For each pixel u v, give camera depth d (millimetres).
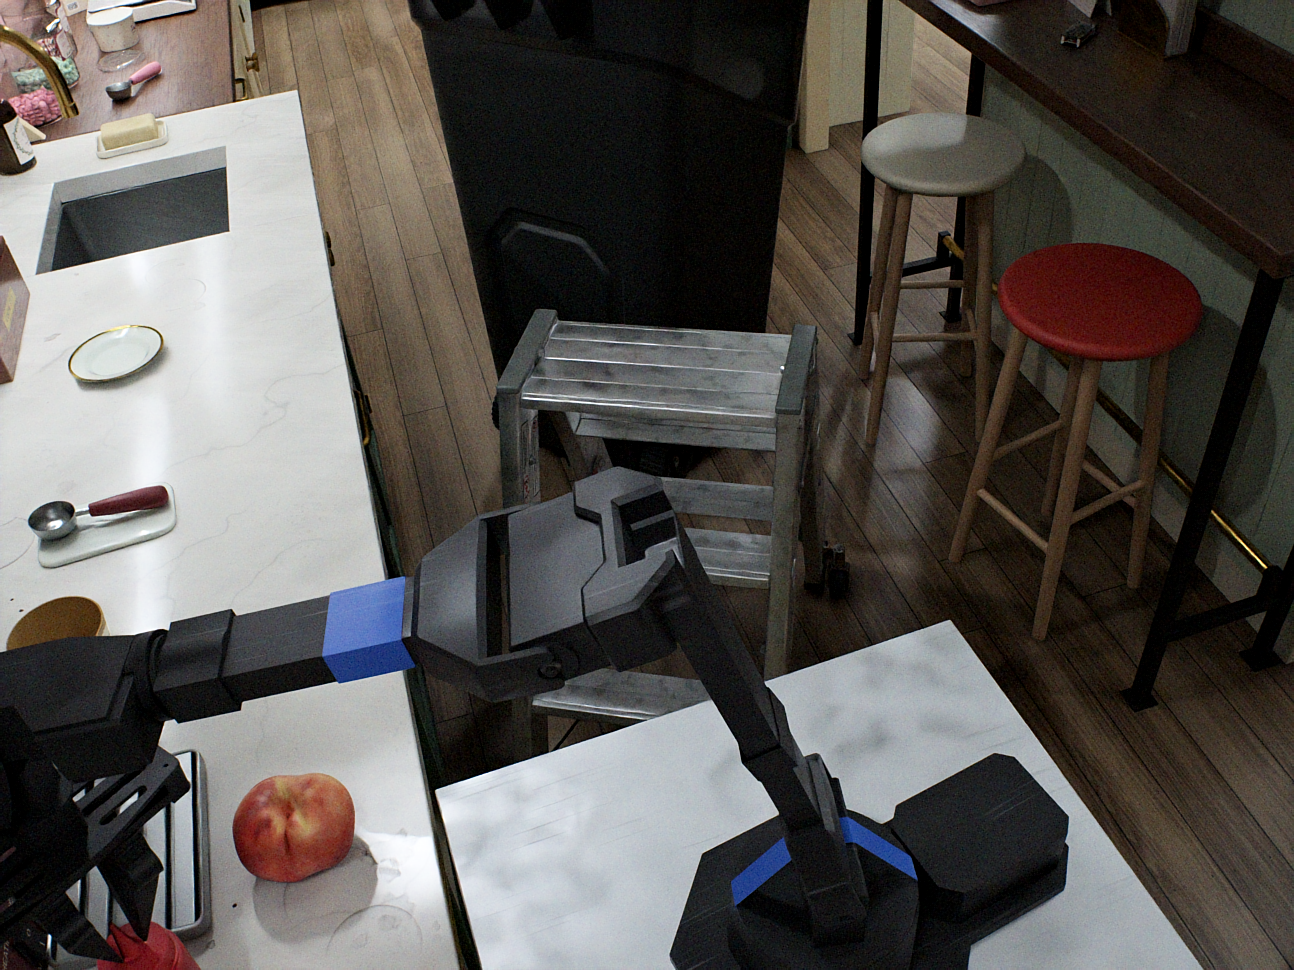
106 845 651
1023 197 2628
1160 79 1838
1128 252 2005
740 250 2453
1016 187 2646
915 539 2459
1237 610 2013
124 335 1556
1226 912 1804
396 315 3242
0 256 1587
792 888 790
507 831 934
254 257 1708
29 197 1922
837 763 958
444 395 2953
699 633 578
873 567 2410
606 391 1662
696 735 989
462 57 2159
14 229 1841
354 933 913
